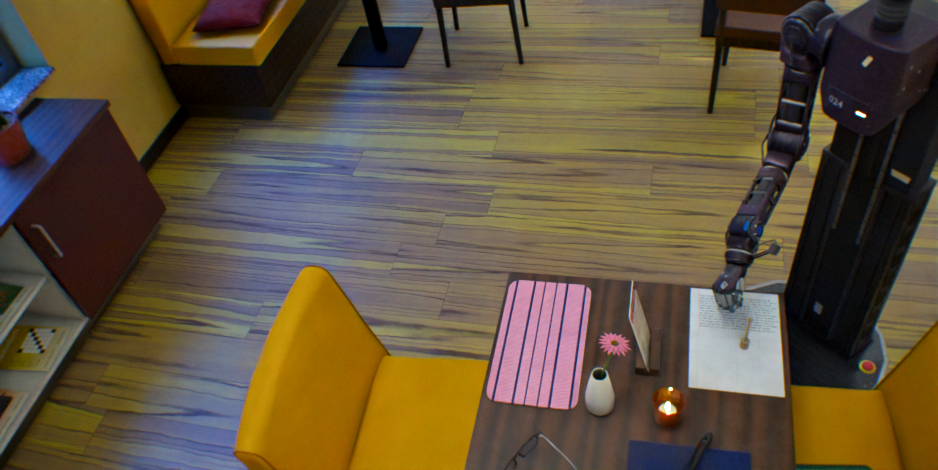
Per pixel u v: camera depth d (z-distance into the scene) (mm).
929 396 1756
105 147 2967
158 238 3429
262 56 3679
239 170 3691
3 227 2513
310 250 3249
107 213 3010
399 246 3196
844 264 2088
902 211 1824
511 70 3971
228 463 2592
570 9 4306
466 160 3523
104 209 2992
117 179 3050
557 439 1683
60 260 2784
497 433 1712
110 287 3061
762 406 1672
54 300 2907
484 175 3434
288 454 1754
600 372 1665
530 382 1787
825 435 1896
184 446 2660
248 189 3583
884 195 1849
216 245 3347
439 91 3927
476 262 3075
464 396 2113
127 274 3284
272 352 1810
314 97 4038
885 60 1450
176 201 3592
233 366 2875
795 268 2273
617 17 4185
